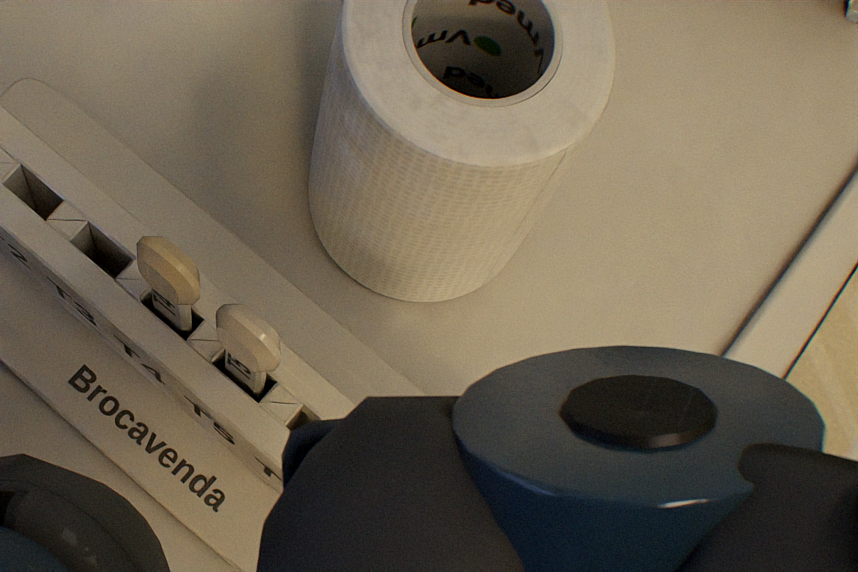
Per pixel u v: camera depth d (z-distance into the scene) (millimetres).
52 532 105
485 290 280
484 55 242
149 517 272
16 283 279
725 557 67
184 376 248
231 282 277
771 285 279
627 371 83
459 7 228
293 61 294
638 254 281
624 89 290
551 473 72
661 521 68
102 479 274
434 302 280
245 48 295
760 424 75
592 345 277
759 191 284
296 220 285
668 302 279
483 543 74
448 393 276
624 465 72
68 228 255
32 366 275
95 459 275
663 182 285
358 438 80
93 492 110
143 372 270
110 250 262
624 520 69
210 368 248
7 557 100
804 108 288
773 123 287
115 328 253
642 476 71
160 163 289
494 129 209
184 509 267
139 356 258
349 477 78
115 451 270
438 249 246
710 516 68
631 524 69
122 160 284
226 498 267
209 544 266
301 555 78
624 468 72
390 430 80
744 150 286
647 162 286
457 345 278
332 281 282
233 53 294
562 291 280
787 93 289
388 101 210
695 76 290
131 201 282
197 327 250
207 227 280
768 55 291
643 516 68
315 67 293
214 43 295
